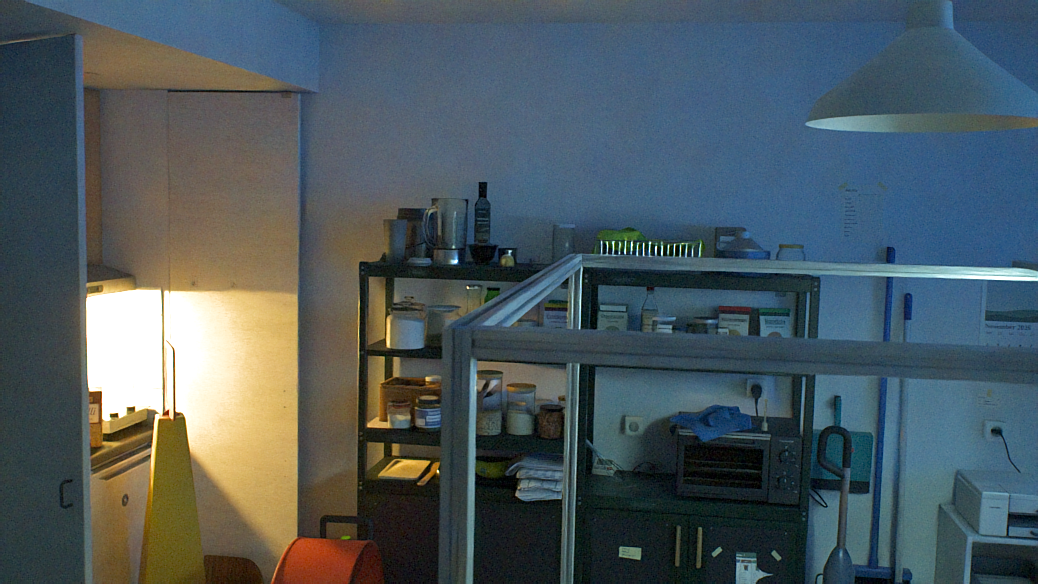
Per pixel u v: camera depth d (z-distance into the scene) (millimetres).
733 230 3597
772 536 3404
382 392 3702
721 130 3666
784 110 3624
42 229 2663
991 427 3565
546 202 3792
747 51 3626
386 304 3887
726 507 3419
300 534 4076
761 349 929
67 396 2646
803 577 3399
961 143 3539
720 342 933
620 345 947
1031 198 3519
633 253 3632
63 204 2597
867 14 3424
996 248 3553
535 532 3535
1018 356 898
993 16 3408
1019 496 3273
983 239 3557
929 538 3681
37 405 2736
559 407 3539
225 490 4032
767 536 3407
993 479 3447
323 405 4009
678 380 3774
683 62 3665
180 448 3479
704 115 3670
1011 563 3611
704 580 3456
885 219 3603
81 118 2549
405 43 3822
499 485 3553
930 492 3666
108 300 4033
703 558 3449
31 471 2777
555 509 3517
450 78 3807
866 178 3601
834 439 3636
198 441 4031
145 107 3938
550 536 3528
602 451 3846
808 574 3764
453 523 992
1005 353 900
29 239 2704
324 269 3956
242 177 3899
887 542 3707
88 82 3724
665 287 3386
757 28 3613
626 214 3748
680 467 3437
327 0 3401
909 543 3694
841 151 3606
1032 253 3535
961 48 1430
